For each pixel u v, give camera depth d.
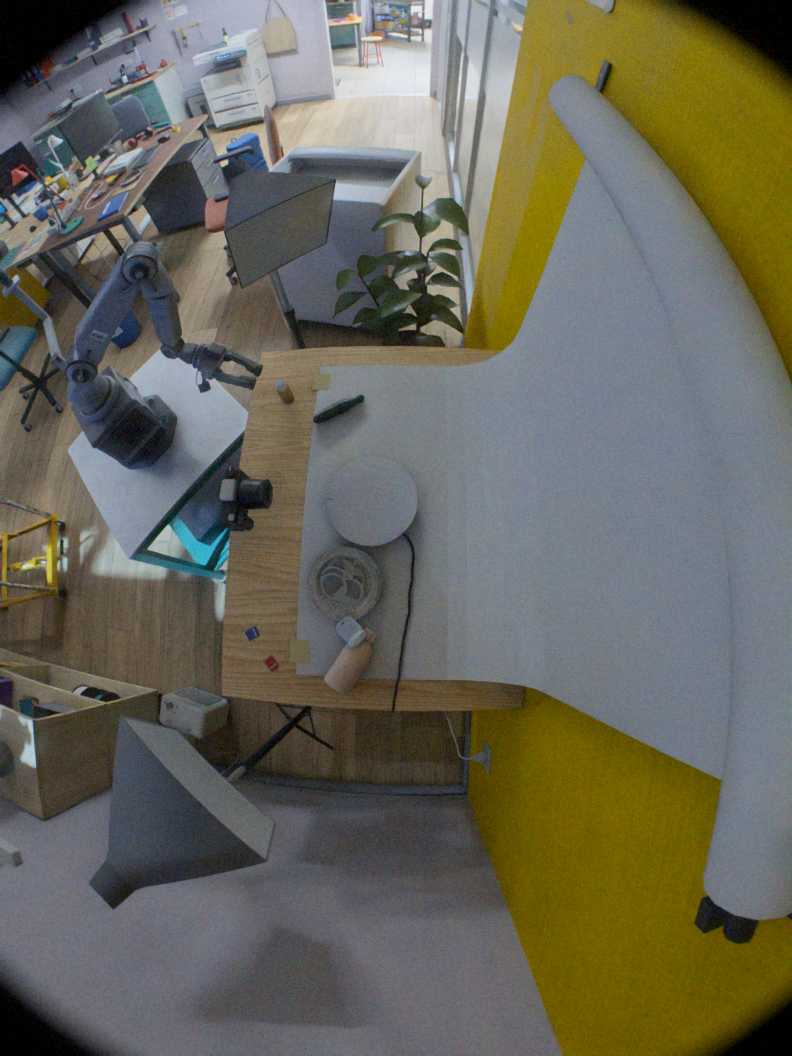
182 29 1.422
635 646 0.353
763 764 0.120
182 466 0.929
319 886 0.727
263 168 2.070
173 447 0.941
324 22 1.707
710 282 0.163
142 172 1.266
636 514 0.365
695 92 0.143
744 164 0.139
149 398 0.912
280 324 1.831
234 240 0.528
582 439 0.496
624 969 0.225
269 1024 0.300
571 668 0.510
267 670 0.771
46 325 0.707
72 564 1.567
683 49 0.124
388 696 0.762
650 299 0.297
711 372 0.171
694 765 0.231
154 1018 0.245
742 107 0.111
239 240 0.537
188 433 0.949
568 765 0.508
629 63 0.195
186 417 0.960
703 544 0.258
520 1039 0.281
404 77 2.843
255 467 0.863
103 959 0.320
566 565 0.555
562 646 0.550
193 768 0.419
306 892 0.696
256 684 0.764
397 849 0.933
